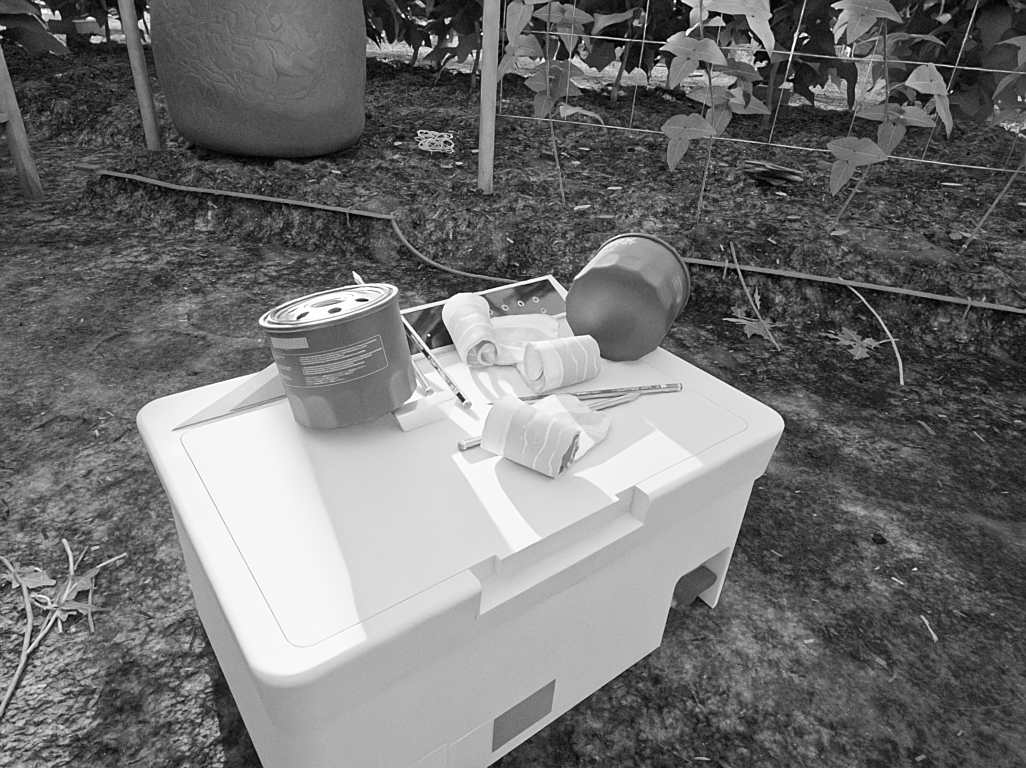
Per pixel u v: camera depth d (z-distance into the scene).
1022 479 0.876
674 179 1.799
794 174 1.747
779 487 0.834
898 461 0.893
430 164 1.777
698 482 0.501
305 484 0.455
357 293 0.510
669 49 1.312
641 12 3.507
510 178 1.767
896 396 1.041
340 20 1.555
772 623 0.648
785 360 1.123
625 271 0.579
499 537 0.423
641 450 0.511
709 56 1.282
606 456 0.502
